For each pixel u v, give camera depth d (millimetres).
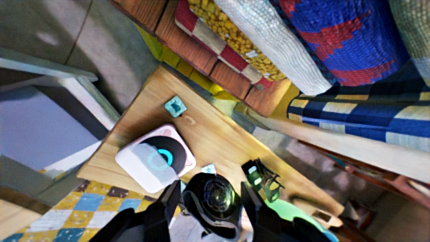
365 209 1668
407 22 97
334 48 122
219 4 125
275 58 152
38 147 457
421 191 787
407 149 278
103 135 535
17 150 447
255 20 124
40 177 257
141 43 659
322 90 171
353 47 118
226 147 316
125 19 621
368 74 136
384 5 107
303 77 161
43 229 756
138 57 670
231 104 905
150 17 237
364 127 277
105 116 568
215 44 241
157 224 65
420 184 795
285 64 153
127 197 845
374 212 1742
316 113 354
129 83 687
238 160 339
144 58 678
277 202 376
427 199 853
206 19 182
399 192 1159
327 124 332
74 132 470
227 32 183
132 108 230
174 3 242
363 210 1660
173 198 102
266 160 371
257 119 775
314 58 148
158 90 235
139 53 667
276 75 221
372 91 310
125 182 262
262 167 359
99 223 835
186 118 265
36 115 435
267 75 235
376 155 357
